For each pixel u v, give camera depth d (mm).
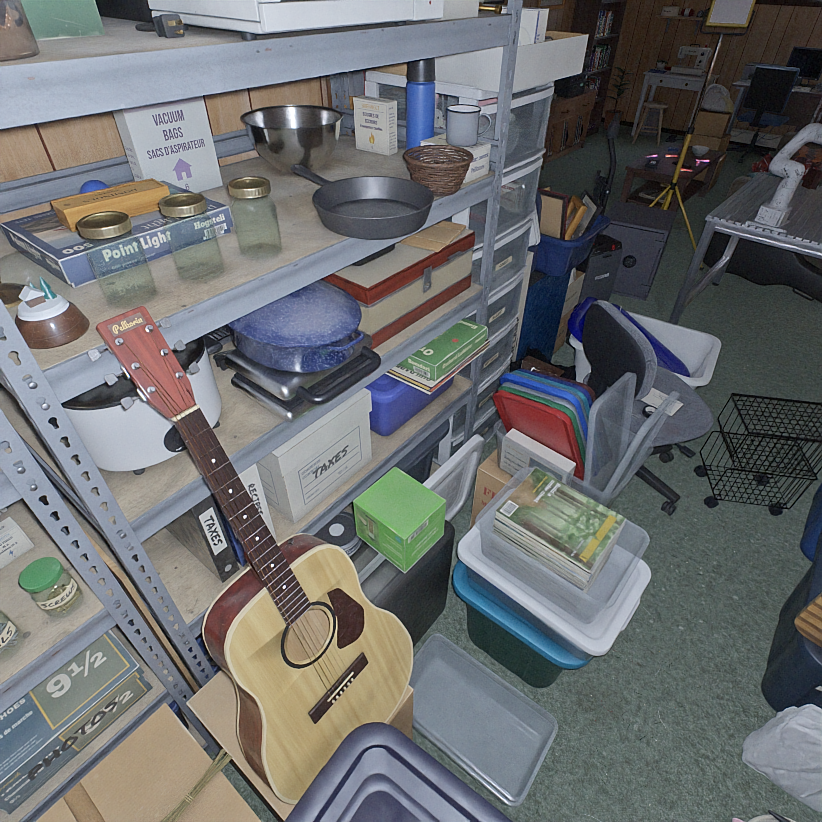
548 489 1442
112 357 781
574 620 1366
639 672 1733
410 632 1648
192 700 1253
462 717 1622
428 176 1216
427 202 1146
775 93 5684
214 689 1273
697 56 6340
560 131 5992
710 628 1852
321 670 1035
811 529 2035
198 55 695
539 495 1426
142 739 1128
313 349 1038
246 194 901
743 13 3172
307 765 1029
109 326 746
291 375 1095
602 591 1430
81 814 1033
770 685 1635
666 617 1880
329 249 1032
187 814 1031
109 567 1010
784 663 1566
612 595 1422
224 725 1213
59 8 717
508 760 1537
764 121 5913
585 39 1538
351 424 1405
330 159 1476
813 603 1332
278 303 1058
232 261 976
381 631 1148
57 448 766
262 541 902
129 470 1014
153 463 1024
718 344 2478
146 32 805
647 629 1845
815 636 1394
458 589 1570
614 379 1860
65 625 949
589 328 1967
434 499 1414
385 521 1357
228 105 1399
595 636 1334
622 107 7437
